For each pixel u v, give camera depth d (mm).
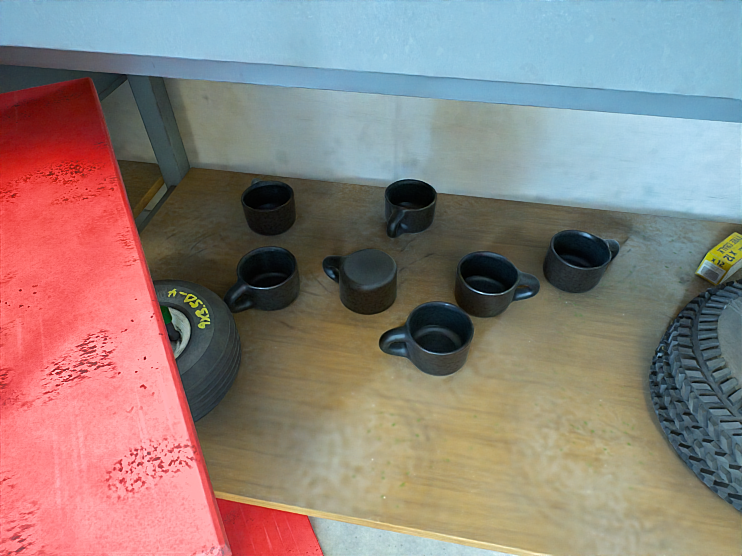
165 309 658
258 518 824
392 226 867
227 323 679
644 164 948
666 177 959
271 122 1028
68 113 310
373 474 614
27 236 230
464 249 897
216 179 1051
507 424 660
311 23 149
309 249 899
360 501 592
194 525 142
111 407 168
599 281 840
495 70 149
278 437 648
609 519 576
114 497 148
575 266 774
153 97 926
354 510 585
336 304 807
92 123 302
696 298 656
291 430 655
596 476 611
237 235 926
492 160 999
